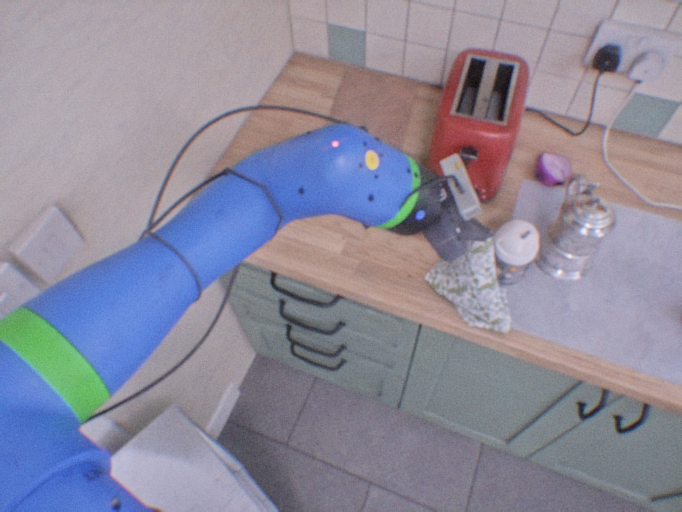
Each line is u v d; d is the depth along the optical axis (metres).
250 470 1.644
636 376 0.862
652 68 0.971
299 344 1.344
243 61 1.134
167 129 0.952
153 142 0.925
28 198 0.706
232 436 1.702
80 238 0.792
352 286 0.969
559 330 0.909
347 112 1.218
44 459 0.379
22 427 0.397
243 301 1.365
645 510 1.553
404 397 1.494
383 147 0.595
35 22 0.634
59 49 0.679
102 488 0.389
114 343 0.474
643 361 0.875
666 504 1.362
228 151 1.166
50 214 0.725
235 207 0.597
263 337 1.580
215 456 0.976
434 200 0.654
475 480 1.610
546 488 1.593
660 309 0.926
